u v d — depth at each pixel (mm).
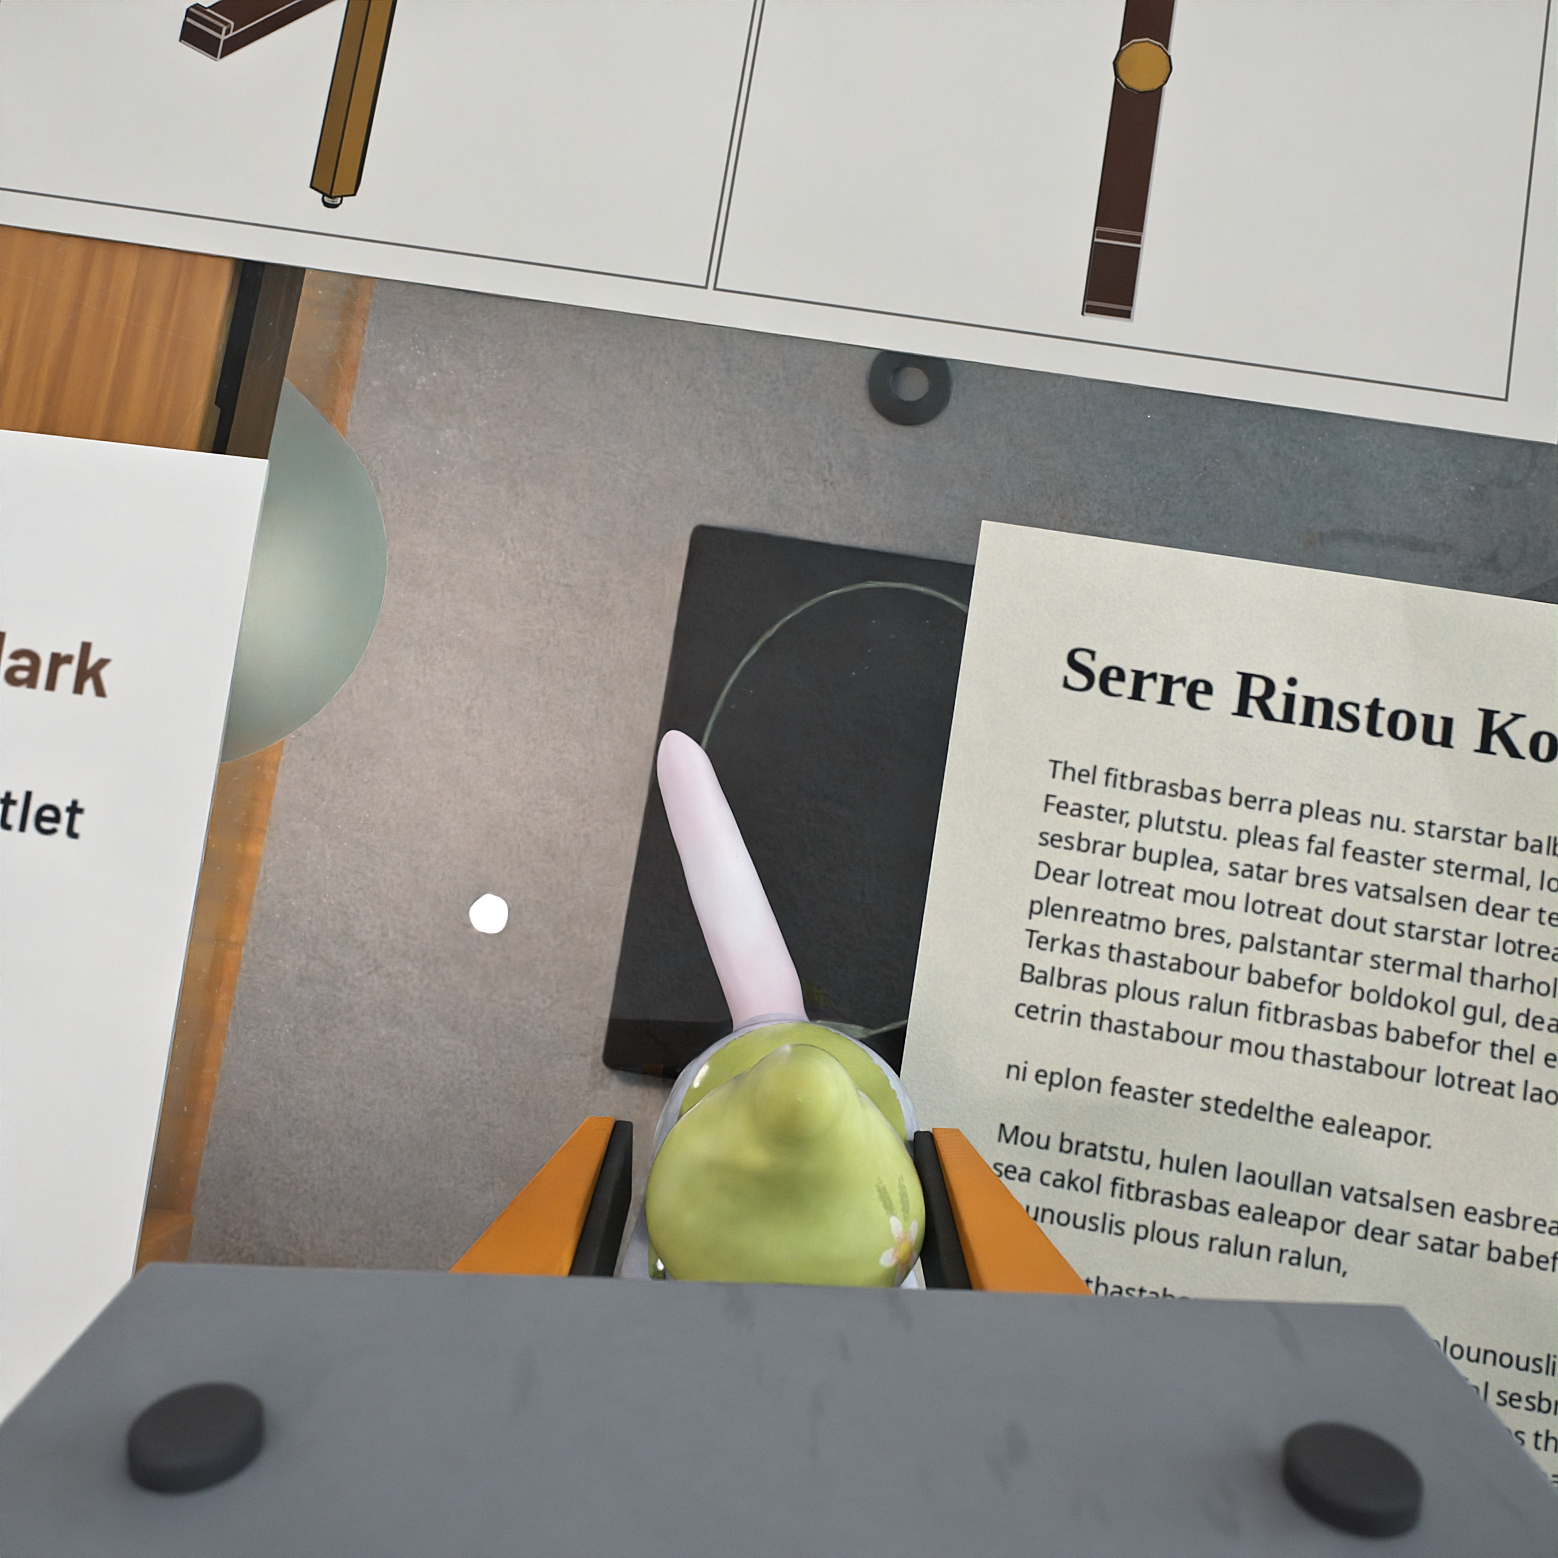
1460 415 170
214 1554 56
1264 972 164
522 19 180
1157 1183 162
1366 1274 160
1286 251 173
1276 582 169
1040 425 512
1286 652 168
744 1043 143
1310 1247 160
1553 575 500
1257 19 177
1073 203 175
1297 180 174
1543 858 164
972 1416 66
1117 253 174
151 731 171
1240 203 174
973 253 175
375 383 521
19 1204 165
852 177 176
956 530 508
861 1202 114
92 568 173
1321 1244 160
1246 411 510
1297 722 167
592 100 178
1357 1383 70
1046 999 164
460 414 519
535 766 504
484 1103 491
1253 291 173
